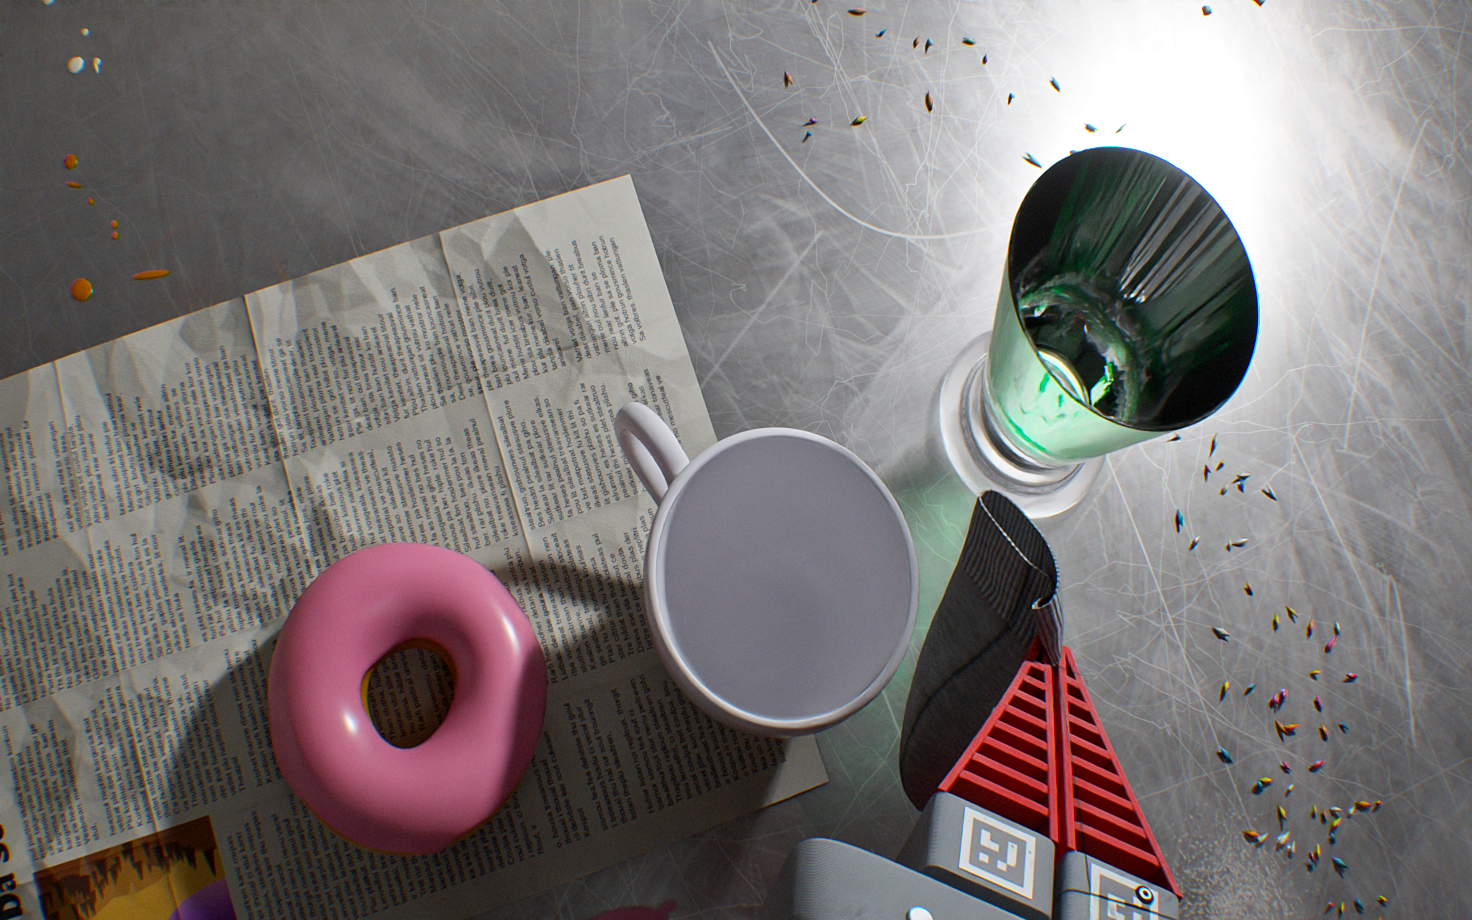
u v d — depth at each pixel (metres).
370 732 0.505
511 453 0.564
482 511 0.556
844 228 0.610
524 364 0.574
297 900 0.508
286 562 0.540
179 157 0.576
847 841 0.544
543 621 0.549
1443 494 0.621
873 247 0.610
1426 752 0.587
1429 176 0.666
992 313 0.610
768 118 0.618
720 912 0.531
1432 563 0.611
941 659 0.460
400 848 0.496
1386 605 0.602
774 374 0.589
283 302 0.566
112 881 0.499
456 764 0.500
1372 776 0.581
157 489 0.539
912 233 0.614
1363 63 0.677
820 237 0.607
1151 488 0.600
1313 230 0.646
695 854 0.535
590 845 0.530
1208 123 0.652
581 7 0.620
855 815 0.547
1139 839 0.379
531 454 0.565
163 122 0.579
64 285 0.555
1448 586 0.609
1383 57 0.680
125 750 0.512
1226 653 0.586
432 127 0.596
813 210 0.610
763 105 0.620
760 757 0.547
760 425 0.582
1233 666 0.585
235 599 0.533
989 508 0.465
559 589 0.553
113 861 0.501
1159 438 0.606
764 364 0.589
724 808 0.540
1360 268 0.645
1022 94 0.640
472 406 0.566
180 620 0.528
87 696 0.515
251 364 0.558
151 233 0.566
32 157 0.567
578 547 0.558
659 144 0.608
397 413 0.561
